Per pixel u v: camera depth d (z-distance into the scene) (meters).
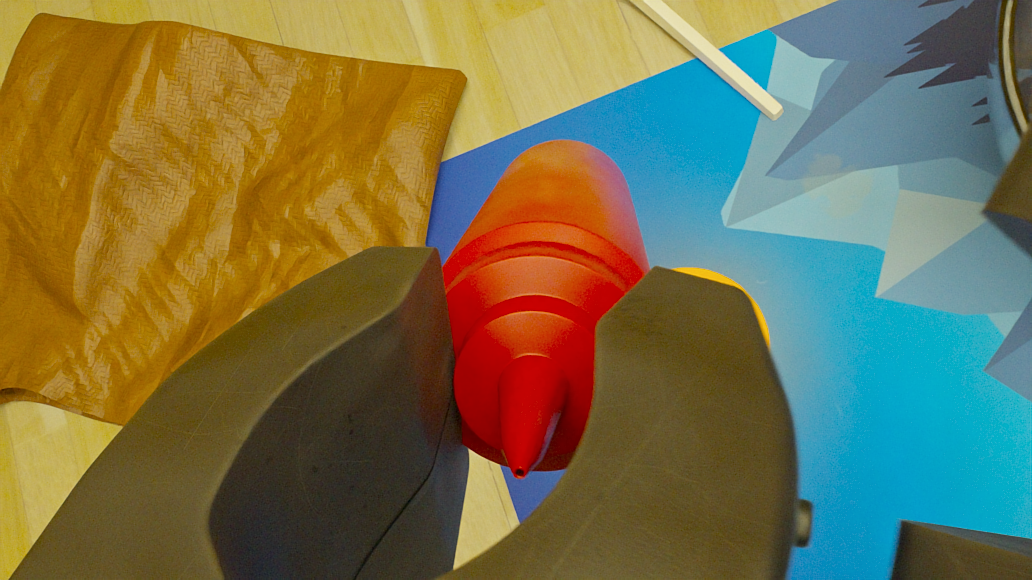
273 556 0.100
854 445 0.377
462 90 0.439
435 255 0.141
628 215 0.223
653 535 0.078
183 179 0.462
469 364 0.153
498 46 0.447
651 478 0.084
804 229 0.398
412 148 0.426
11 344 0.456
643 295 0.121
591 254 0.166
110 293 0.458
